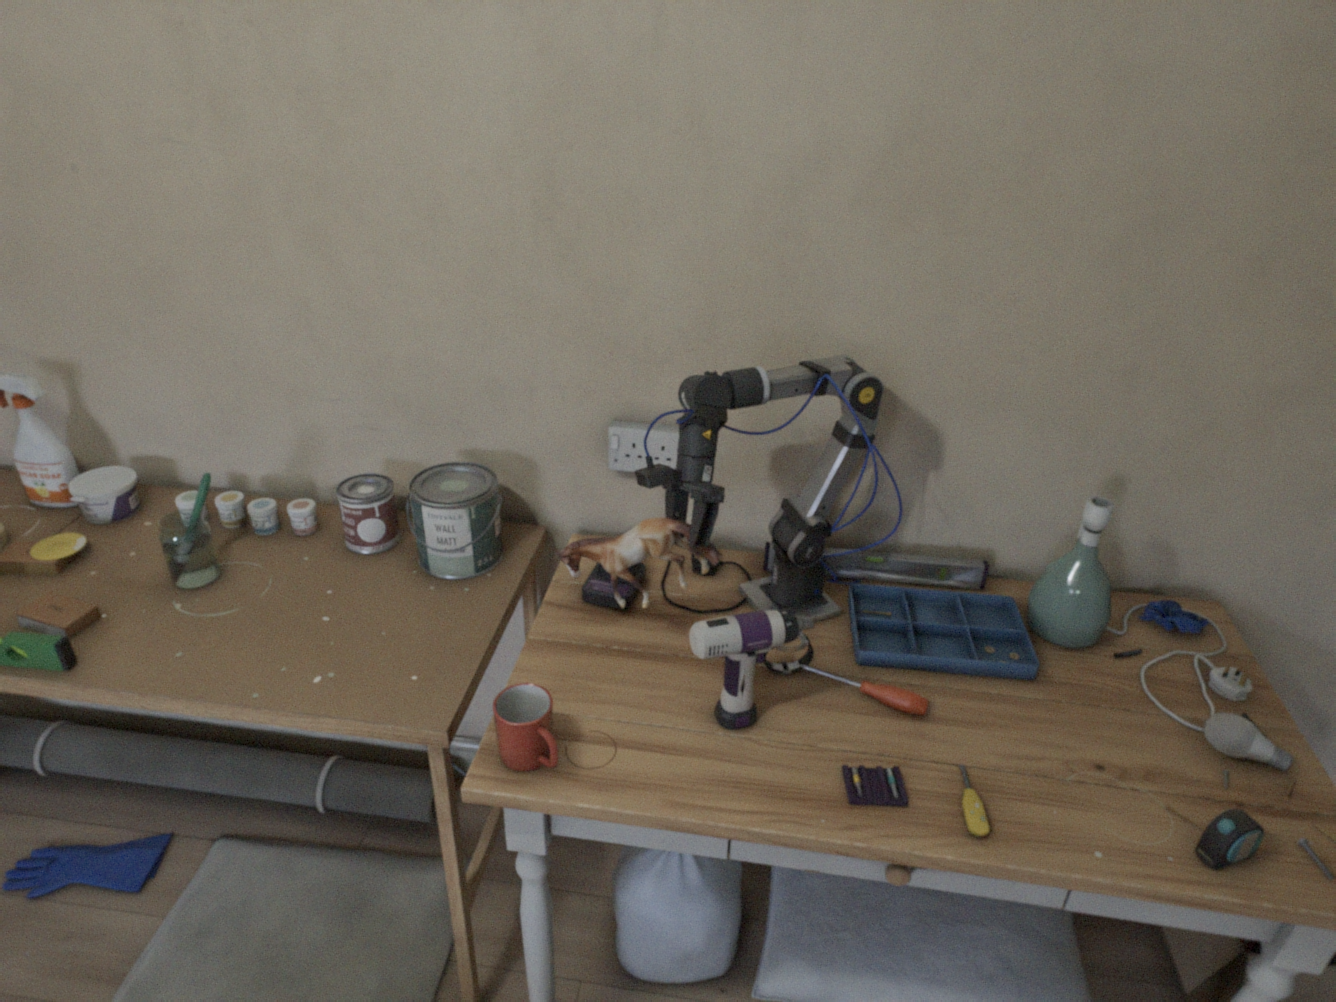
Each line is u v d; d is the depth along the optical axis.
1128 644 1.554
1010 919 1.683
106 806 2.129
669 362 1.619
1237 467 1.563
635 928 1.738
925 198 1.420
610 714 1.376
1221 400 1.510
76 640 1.475
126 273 1.690
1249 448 1.544
